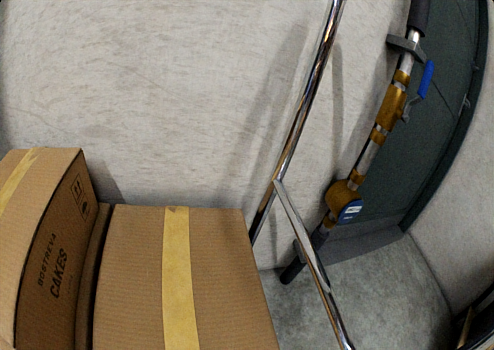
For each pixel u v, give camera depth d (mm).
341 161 448
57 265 139
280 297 640
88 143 272
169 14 194
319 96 329
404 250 960
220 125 327
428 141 637
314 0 212
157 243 302
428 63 188
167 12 191
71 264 175
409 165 701
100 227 280
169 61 239
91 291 196
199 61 252
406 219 1083
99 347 135
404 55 238
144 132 297
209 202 431
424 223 986
